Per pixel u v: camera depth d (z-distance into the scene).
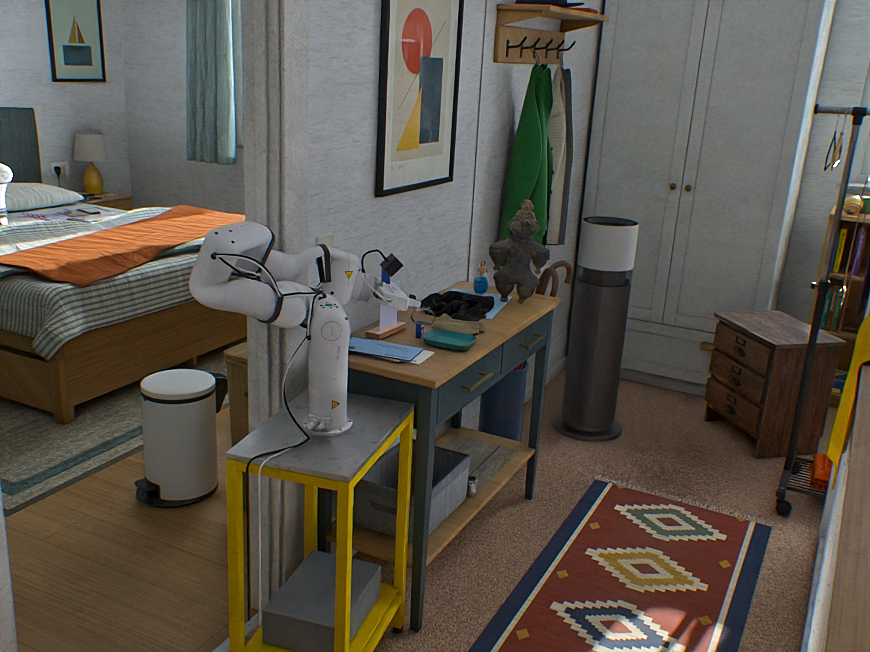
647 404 4.301
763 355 3.661
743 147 4.022
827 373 3.723
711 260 4.215
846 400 2.264
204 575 2.751
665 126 4.156
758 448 3.754
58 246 4.131
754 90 3.941
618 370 3.833
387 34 2.461
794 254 4.566
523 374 3.372
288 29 2.076
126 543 2.903
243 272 2.091
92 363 3.806
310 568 2.374
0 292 3.707
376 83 2.498
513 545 3.005
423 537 2.433
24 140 5.648
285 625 2.185
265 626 2.206
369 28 2.413
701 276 4.256
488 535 3.059
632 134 4.236
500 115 3.337
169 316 4.178
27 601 2.592
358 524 2.658
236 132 6.030
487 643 2.496
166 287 4.094
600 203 4.395
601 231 3.603
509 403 3.380
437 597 2.699
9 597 1.655
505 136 3.419
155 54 6.182
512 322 2.785
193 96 5.873
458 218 3.169
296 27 2.101
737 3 3.885
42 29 5.712
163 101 6.258
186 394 3.041
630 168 4.282
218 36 5.646
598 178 4.368
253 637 2.246
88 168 6.063
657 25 4.060
